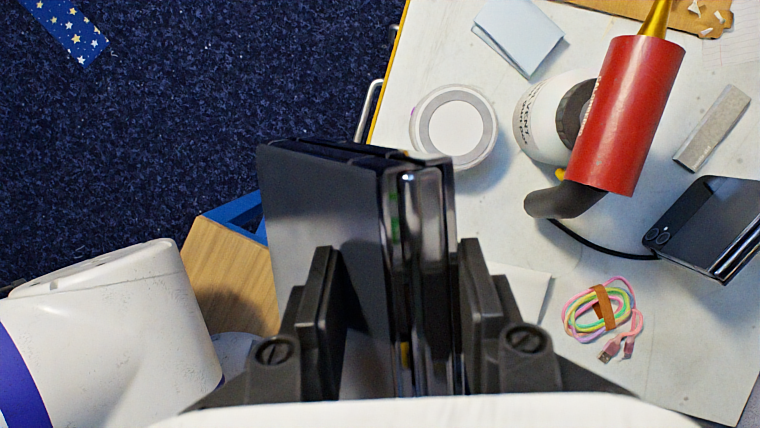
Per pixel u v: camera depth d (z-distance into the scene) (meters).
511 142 0.533
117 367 0.430
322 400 0.121
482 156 0.489
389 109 0.528
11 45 1.349
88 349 0.417
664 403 0.579
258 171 0.219
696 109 0.527
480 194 0.542
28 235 1.430
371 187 0.124
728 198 0.471
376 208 0.124
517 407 0.076
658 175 0.538
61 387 0.397
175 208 1.416
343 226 0.146
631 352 0.562
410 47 0.518
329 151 0.156
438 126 0.484
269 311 0.714
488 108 0.481
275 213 0.208
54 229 1.427
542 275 0.537
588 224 0.546
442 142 0.486
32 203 1.415
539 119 0.443
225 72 1.358
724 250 0.429
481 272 0.130
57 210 1.418
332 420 0.077
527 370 0.101
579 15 0.513
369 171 0.125
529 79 0.523
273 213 0.211
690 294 0.558
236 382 0.112
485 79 0.523
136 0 1.330
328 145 0.178
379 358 0.142
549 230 0.547
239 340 0.695
